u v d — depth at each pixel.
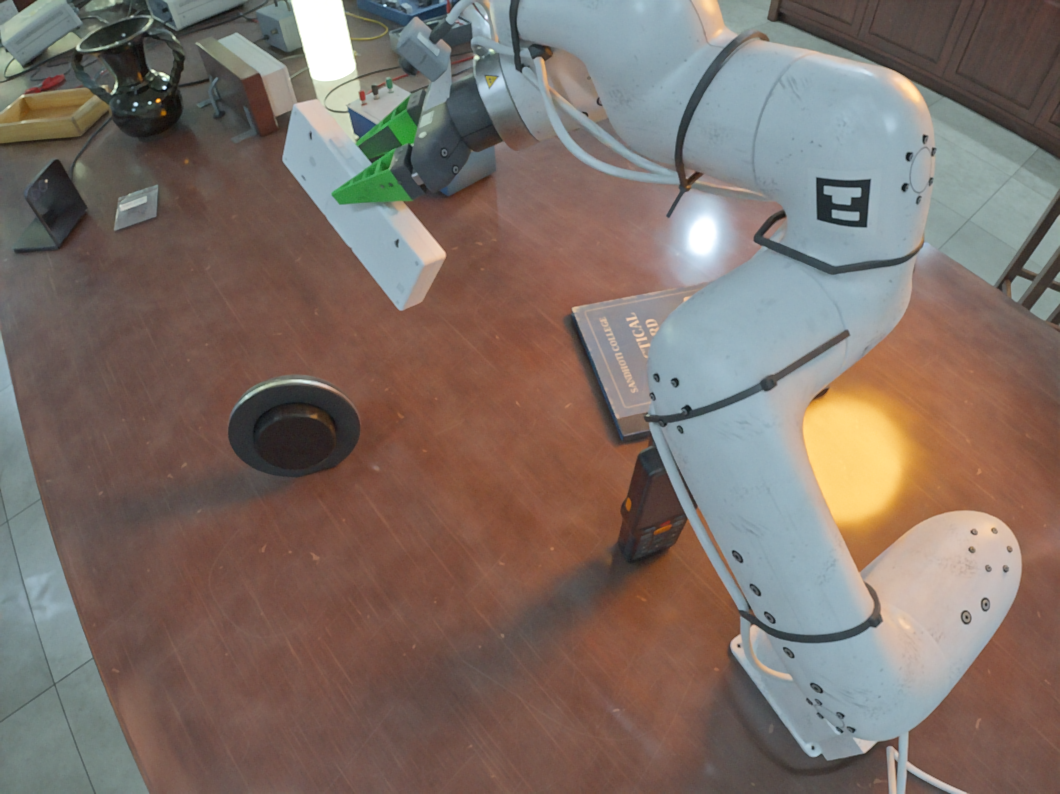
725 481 0.280
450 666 0.560
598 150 1.045
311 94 1.217
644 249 0.888
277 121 1.156
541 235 0.912
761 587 0.294
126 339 0.820
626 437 0.689
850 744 0.447
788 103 0.260
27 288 0.902
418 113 0.476
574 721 0.528
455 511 0.653
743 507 0.278
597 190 0.975
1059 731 0.484
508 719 0.531
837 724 0.304
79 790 1.207
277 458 0.630
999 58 2.593
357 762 0.510
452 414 0.727
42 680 1.357
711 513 0.302
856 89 0.240
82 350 0.812
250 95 1.051
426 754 0.514
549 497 0.660
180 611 0.592
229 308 0.846
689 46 0.295
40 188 0.883
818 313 0.277
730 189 0.376
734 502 0.281
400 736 0.523
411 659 0.564
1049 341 0.771
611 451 0.691
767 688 0.527
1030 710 0.499
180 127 1.176
